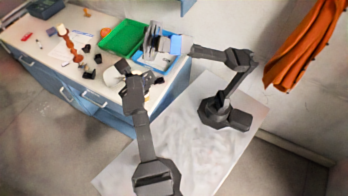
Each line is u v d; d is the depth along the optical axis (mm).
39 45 1263
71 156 1711
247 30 1059
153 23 652
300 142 1598
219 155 896
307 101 1216
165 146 925
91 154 1726
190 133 964
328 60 928
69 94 1533
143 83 560
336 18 667
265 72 1141
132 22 1380
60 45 1276
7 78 2289
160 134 962
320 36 742
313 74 1042
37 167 1638
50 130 1865
